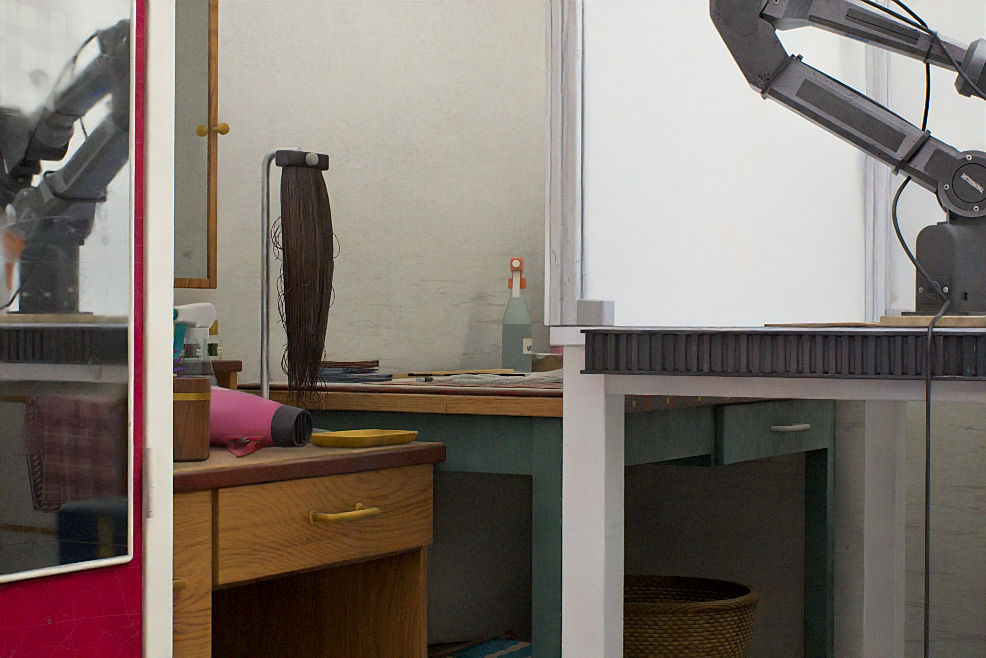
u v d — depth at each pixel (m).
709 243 2.295
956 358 1.697
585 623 1.921
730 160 2.353
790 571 3.547
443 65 3.388
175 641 2.036
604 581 1.913
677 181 2.211
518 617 3.646
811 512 3.453
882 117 1.791
